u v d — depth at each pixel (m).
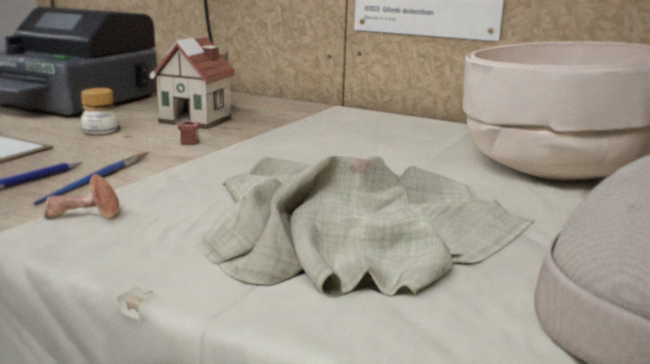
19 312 0.455
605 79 0.552
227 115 0.858
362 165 0.495
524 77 0.575
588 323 0.333
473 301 0.409
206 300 0.402
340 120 0.874
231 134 0.792
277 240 0.432
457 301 0.409
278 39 0.990
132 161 0.662
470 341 0.366
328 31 0.944
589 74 0.552
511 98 0.589
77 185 0.590
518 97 0.584
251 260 0.429
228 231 0.463
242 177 0.576
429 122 0.876
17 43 0.878
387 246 0.454
